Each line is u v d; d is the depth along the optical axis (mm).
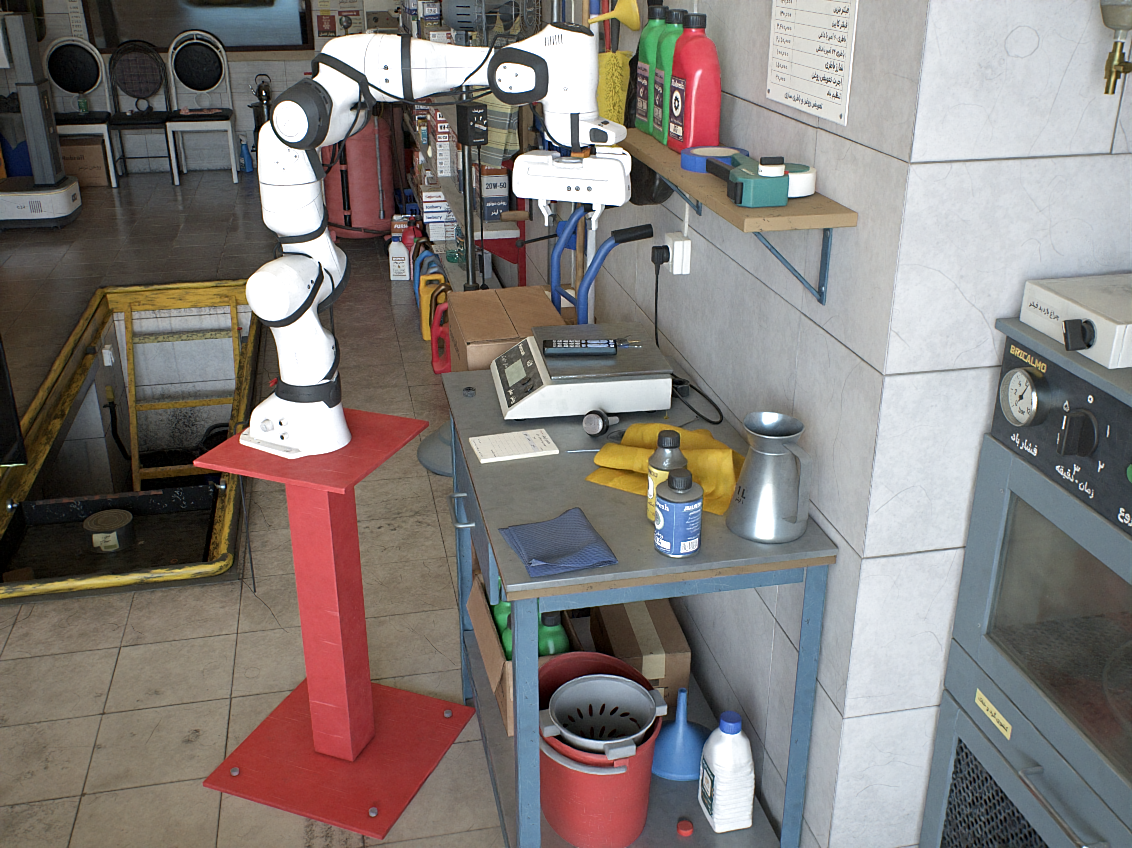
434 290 5027
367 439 2297
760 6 1878
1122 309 1388
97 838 2348
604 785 1962
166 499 3927
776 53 1816
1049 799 1517
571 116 1797
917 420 1597
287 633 3027
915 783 1878
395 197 6947
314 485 2116
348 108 1978
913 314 1529
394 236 6020
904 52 1431
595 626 2593
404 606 3146
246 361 4837
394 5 8450
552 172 1875
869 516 1646
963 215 1487
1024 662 1629
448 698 2770
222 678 2847
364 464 2189
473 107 3510
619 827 2016
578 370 2174
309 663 2472
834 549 1741
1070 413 1373
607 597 1707
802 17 1708
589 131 1805
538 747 1787
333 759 2549
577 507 1820
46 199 6948
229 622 3076
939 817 1819
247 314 6022
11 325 5389
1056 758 1494
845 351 1669
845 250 1640
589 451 2064
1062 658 1756
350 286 5975
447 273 5112
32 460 4192
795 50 1743
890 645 1750
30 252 6604
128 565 3611
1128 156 1503
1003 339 1574
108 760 2567
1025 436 1507
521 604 1676
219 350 6067
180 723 2685
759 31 1891
